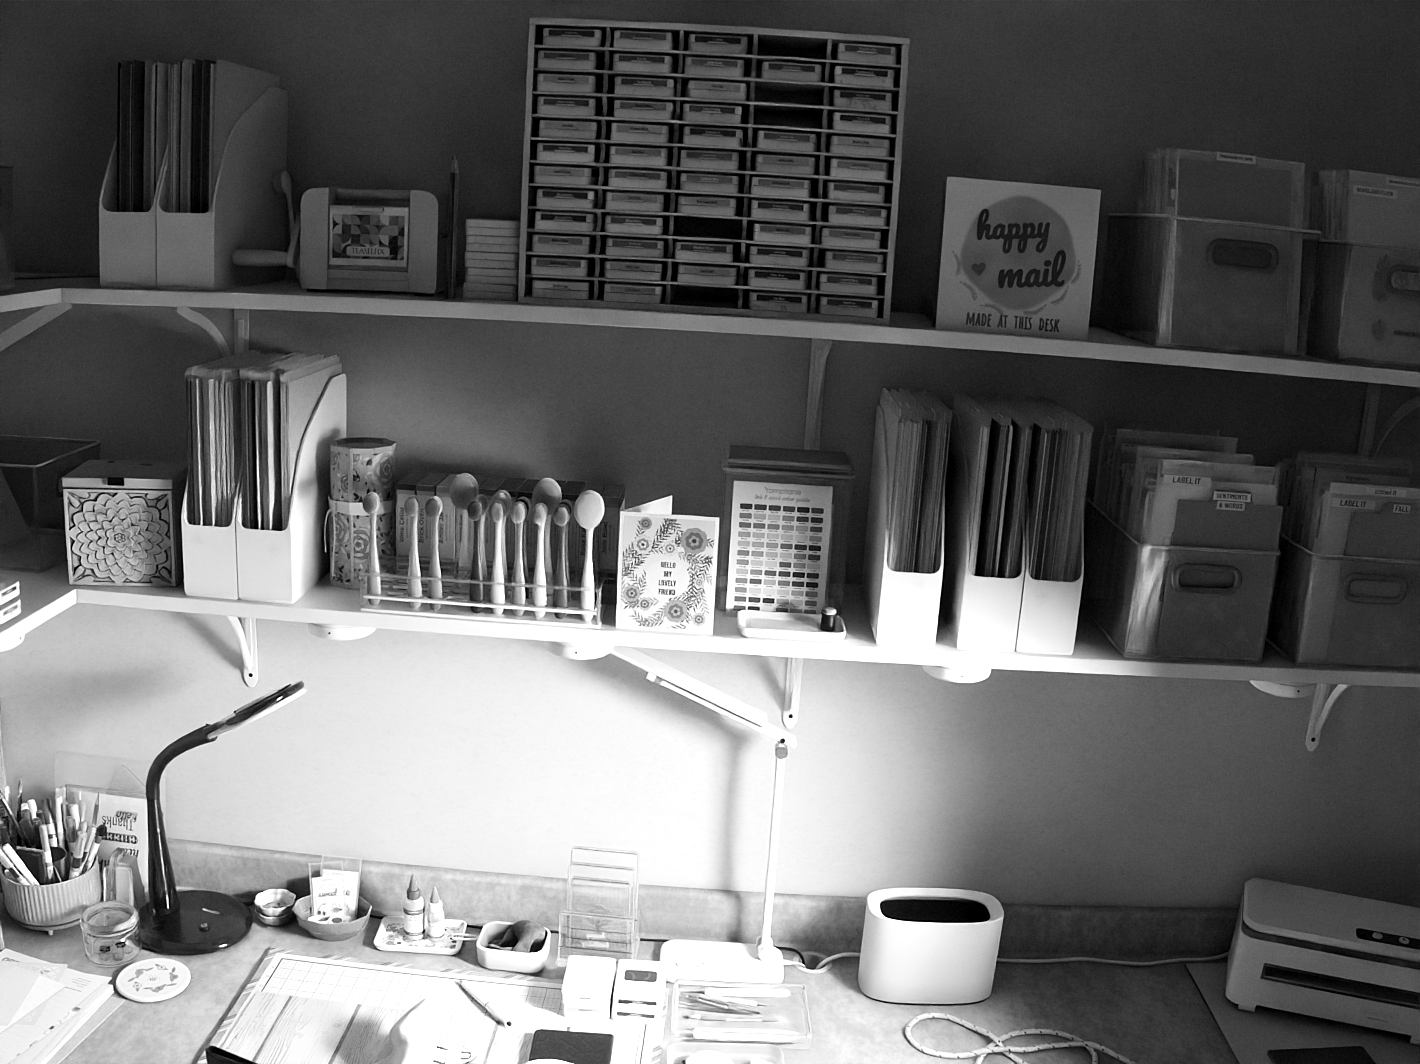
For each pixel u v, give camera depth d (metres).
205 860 1.966
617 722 1.909
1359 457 1.779
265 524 1.594
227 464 1.578
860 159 1.511
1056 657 1.574
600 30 1.448
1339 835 1.922
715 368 1.784
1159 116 1.684
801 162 1.472
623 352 1.783
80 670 1.921
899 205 1.725
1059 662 1.574
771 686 1.889
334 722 1.925
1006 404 1.635
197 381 1.543
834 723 1.899
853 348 1.772
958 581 1.608
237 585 1.598
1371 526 1.533
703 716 1.903
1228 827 1.923
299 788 1.953
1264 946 1.765
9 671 1.926
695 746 1.914
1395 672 1.567
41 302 1.458
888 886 1.960
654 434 1.808
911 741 1.902
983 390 1.779
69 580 1.603
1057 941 1.953
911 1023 1.763
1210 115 1.681
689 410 1.799
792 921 1.955
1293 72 1.662
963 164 1.709
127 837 1.940
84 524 1.591
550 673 1.894
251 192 1.606
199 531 1.582
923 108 1.694
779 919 1.955
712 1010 1.768
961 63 1.678
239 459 1.595
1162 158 1.627
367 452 1.644
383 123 1.719
